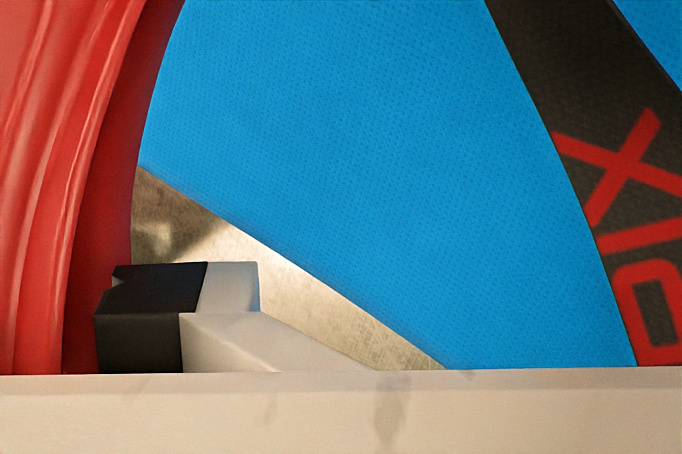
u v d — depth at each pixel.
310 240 0.362
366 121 0.325
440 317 0.339
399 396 0.071
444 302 0.335
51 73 0.107
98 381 0.077
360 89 0.321
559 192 0.292
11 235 0.107
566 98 0.146
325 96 0.331
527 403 0.068
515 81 0.287
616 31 0.134
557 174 0.291
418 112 0.311
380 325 0.358
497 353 0.330
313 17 0.321
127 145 0.164
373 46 0.312
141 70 0.157
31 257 0.107
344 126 0.331
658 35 0.257
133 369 0.114
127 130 0.163
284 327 0.104
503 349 0.328
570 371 0.074
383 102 0.318
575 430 0.065
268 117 0.350
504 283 0.317
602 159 0.148
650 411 0.066
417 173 0.321
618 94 0.141
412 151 0.319
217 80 0.358
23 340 0.107
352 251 0.351
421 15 0.297
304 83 0.334
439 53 0.298
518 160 0.297
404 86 0.311
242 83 0.351
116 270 0.124
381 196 0.334
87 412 0.072
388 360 0.363
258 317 0.108
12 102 0.108
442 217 0.322
